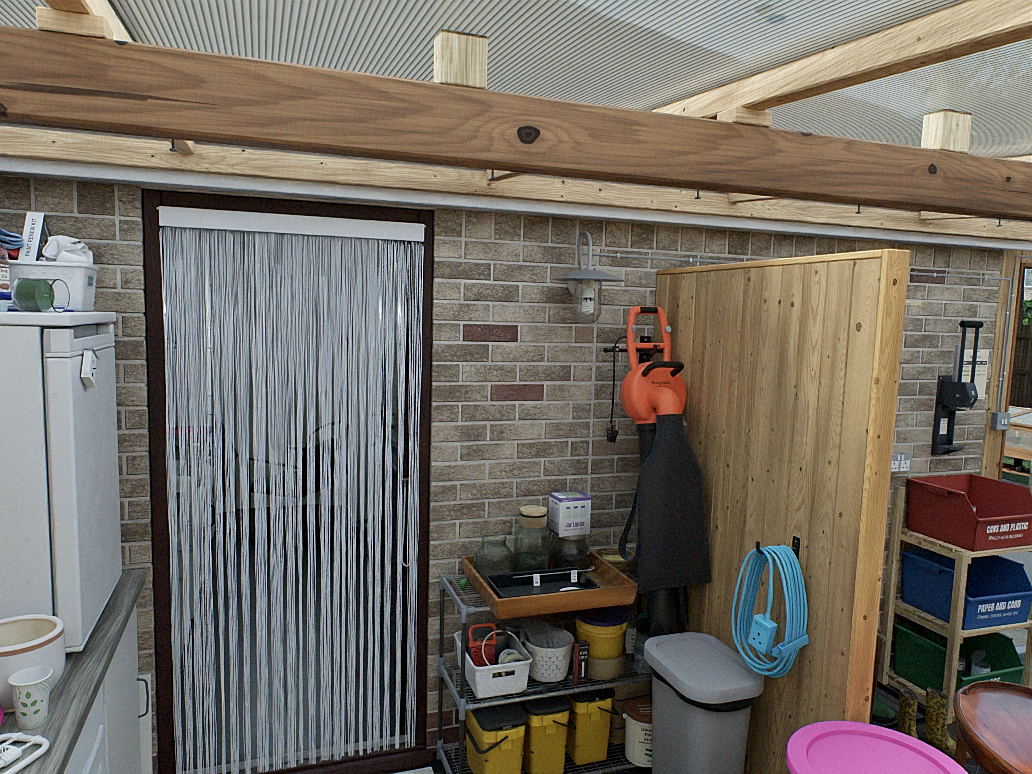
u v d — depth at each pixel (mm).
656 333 3043
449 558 2889
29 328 1737
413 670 2908
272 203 2537
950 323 3609
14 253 2076
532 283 2874
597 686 2766
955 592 3294
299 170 2339
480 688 2627
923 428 3637
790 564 2194
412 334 2887
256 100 954
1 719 1536
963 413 3707
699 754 2299
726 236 3135
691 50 1065
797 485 2249
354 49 1157
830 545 2121
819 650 2167
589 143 1112
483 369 2843
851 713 2057
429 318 2765
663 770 2484
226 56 937
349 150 1005
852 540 2042
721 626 2633
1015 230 3390
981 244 3394
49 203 2308
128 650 2319
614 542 3125
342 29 1055
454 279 2769
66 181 2317
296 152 2374
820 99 1320
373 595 4664
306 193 2400
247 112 952
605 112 1115
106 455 2168
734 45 1031
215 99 938
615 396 3047
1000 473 3838
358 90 994
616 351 2816
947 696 3141
